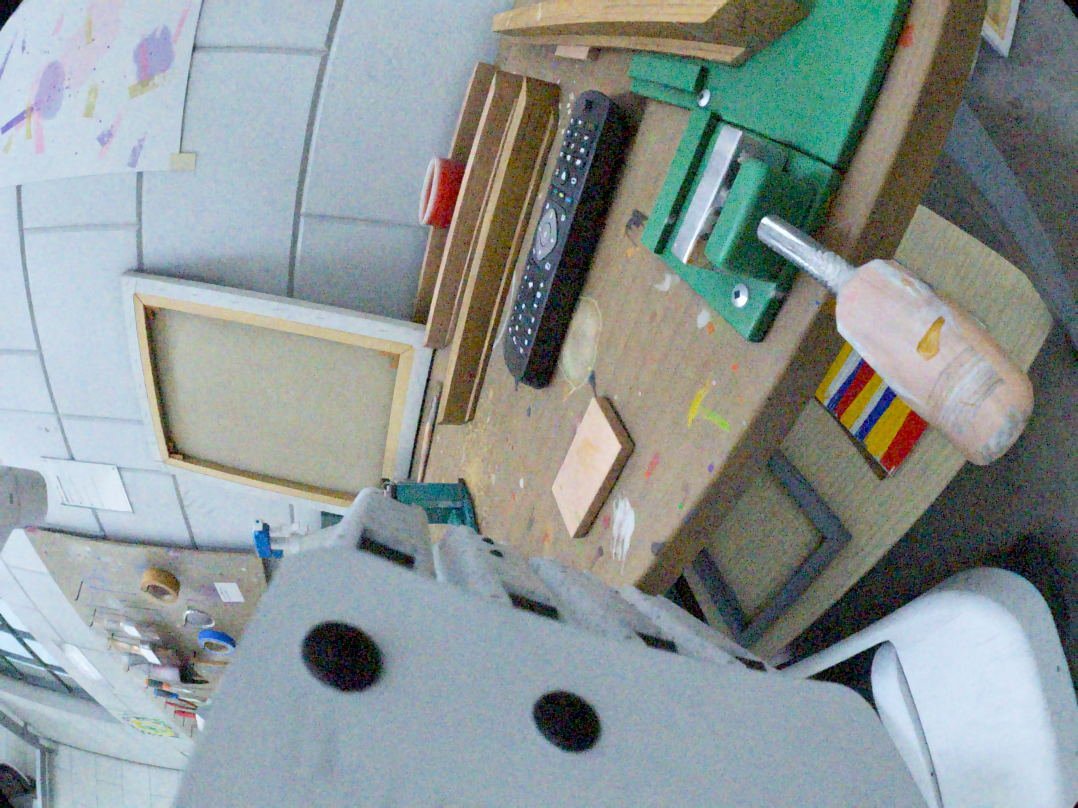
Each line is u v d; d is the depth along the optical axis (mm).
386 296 733
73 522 784
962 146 149
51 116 350
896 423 593
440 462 610
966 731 315
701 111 177
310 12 435
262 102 492
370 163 597
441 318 575
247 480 793
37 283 486
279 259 640
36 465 665
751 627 784
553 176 292
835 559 675
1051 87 384
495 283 418
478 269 406
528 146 354
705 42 170
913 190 123
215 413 719
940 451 528
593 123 244
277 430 750
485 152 458
